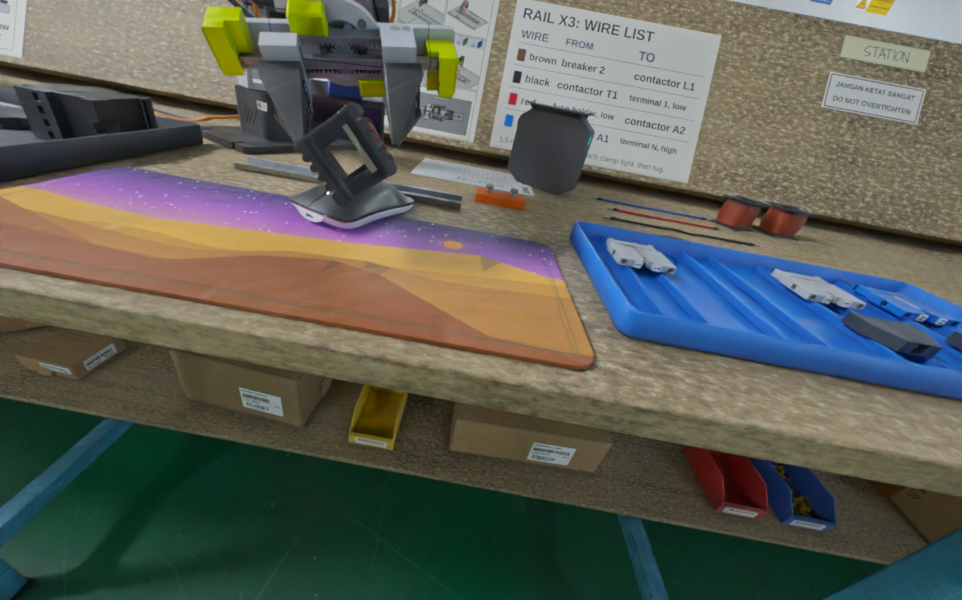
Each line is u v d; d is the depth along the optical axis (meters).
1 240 0.190
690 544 0.908
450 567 0.780
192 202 0.274
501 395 0.170
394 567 0.764
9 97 0.432
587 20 0.598
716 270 0.335
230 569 0.716
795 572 0.890
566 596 0.769
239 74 0.235
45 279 0.174
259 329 0.168
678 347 0.213
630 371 0.186
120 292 0.174
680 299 0.257
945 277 0.466
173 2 0.607
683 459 0.919
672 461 0.908
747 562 0.892
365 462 0.774
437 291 0.218
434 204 0.380
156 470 0.854
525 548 0.838
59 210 0.229
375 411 0.888
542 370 0.175
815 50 0.597
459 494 0.923
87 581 0.667
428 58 0.250
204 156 0.395
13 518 0.605
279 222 0.268
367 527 0.822
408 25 0.240
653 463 0.893
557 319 0.213
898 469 0.170
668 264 0.289
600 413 0.170
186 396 0.832
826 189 0.613
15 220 0.210
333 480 0.901
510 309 0.214
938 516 0.819
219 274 0.196
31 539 0.706
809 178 0.612
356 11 0.233
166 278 0.185
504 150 0.601
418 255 0.258
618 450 0.910
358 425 0.845
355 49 0.245
